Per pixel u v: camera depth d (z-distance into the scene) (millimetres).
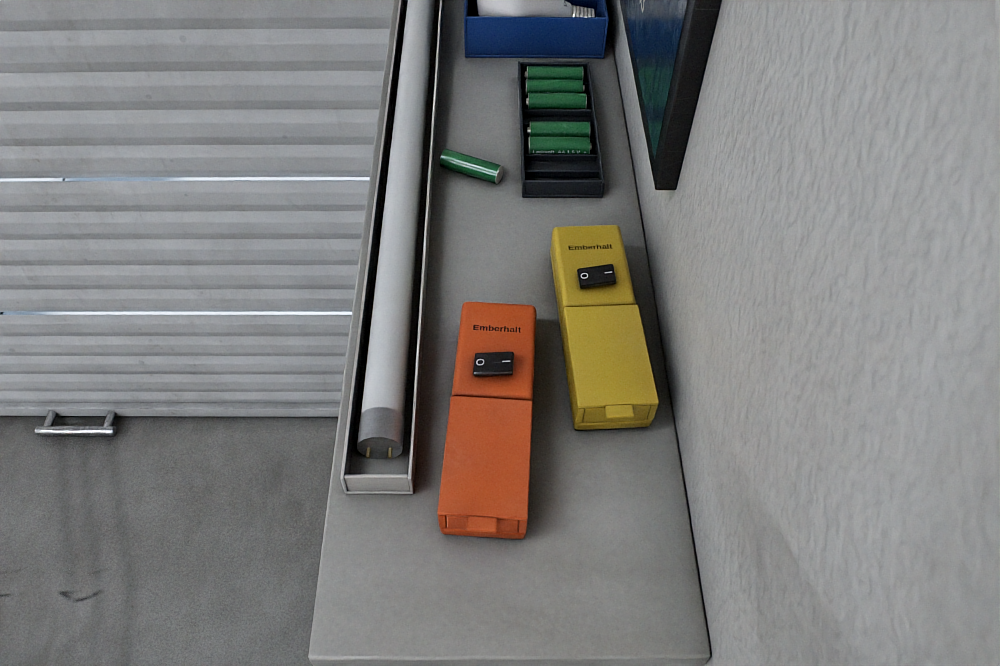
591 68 728
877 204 243
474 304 521
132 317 1637
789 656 312
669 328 523
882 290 240
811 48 292
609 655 418
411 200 584
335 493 472
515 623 428
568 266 541
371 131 1289
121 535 1718
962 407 198
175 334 1679
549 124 652
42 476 1800
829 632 276
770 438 336
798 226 305
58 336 1687
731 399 390
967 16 195
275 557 1694
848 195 262
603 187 616
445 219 609
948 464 204
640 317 514
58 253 1491
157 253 1494
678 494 474
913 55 221
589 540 456
